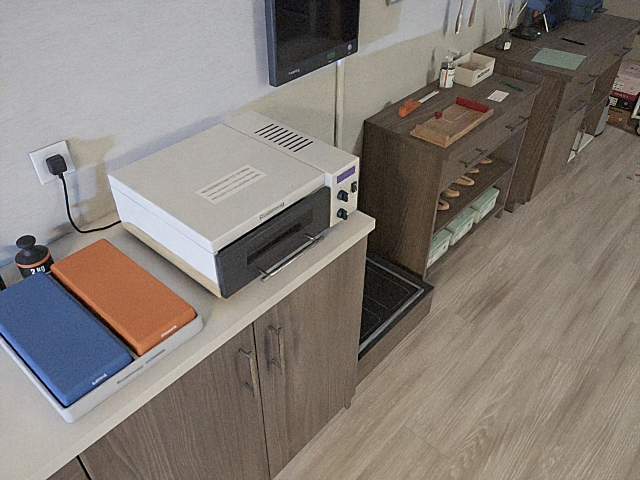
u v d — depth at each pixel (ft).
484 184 8.366
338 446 6.186
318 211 4.214
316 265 4.217
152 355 3.386
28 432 3.089
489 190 9.041
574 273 8.434
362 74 6.675
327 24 5.481
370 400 6.656
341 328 5.247
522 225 9.379
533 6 8.708
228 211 3.781
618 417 6.484
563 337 7.436
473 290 8.142
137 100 4.449
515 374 6.959
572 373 6.973
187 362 3.494
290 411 5.181
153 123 4.663
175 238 3.865
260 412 4.717
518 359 7.144
